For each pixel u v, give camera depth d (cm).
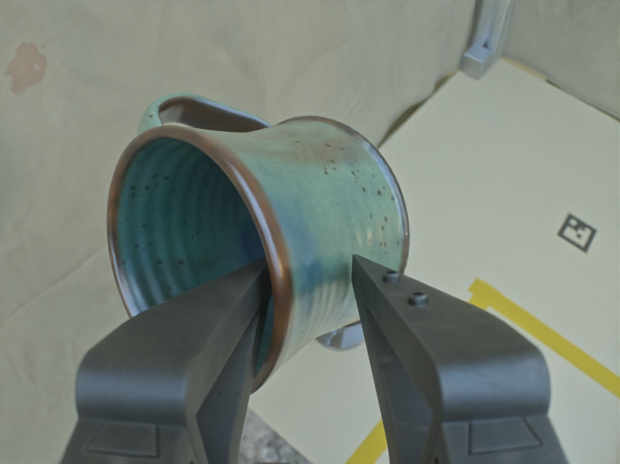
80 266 32.2
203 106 18.5
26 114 22.9
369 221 15.3
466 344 7.7
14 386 32.7
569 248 53.3
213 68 33.5
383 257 16.0
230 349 9.6
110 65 25.9
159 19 26.9
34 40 21.6
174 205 17.9
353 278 14.4
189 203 18.4
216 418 10.3
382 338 12.0
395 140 63.7
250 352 11.7
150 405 6.9
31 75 22.3
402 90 62.4
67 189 27.9
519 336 7.9
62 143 26.1
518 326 48.4
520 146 62.4
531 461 6.3
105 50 25.0
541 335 47.7
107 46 24.9
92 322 37.1
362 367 47.0
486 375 7.0
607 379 44.3
